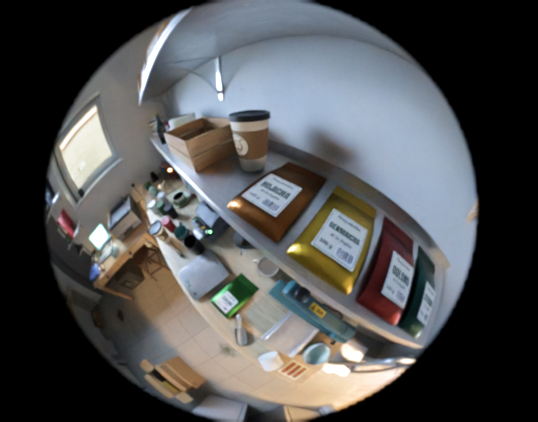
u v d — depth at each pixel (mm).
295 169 340
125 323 718
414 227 183
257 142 271
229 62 247
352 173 274
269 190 248
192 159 317
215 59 250
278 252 206
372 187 245
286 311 498
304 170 337
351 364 188
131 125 714
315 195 282
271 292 511
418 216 168
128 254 869
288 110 284
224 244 729
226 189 301
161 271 1402
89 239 639
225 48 172
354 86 138
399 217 215
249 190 250
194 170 344
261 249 226
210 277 589
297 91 229
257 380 569
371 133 182
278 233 211
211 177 334
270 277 588
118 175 860
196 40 83
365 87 123
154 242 1094
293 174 308
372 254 186
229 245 726
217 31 69
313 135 288
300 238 199
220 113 459
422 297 75
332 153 283
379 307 110
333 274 158
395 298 102
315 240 182
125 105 516
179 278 592
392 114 119
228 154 399
